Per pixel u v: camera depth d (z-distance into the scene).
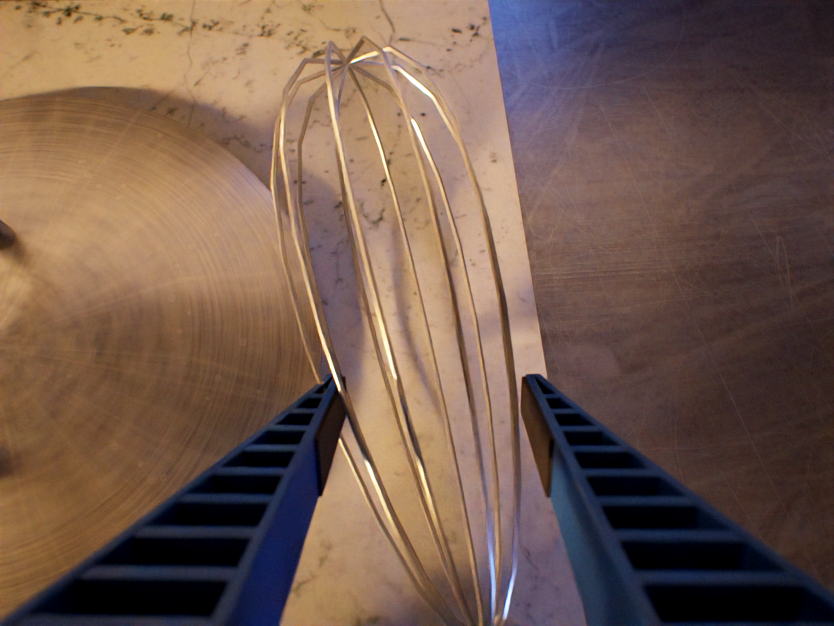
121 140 0.183
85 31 0.206
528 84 0.216
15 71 0.198
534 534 0.163
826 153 0.215
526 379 0.146
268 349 0.165
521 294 0.186
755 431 0.180
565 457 0.104
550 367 0.182
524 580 0.159
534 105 0.213
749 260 0.199
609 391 0.181
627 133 0.212
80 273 0.163
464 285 0.185
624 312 0.189
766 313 0.193
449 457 0.168
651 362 0.185
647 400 0.181
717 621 0.074
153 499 0.149
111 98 0.198
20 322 0.157
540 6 0.228
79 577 0.074
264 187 0.185
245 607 0.073
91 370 0.155
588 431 0.115
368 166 0.197
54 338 0.156
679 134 0.213
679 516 0.090
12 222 0.167
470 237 0.191
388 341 0.120
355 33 0.214
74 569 0.075
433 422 0.171
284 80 0.205
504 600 0.132
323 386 0.142
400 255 0.187
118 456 0.149
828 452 0.179
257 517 0.092
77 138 0.181
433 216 0.125
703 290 0.194
